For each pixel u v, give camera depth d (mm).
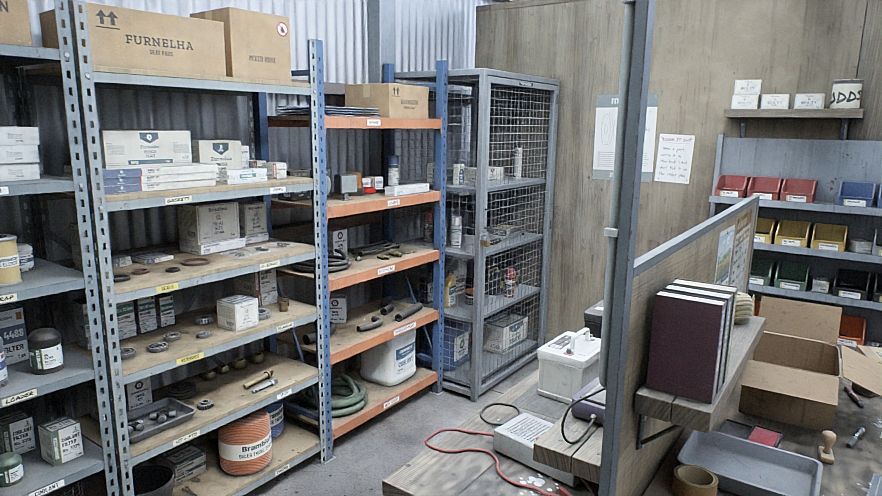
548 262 4344
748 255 2305
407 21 3969
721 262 1844
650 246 3946
